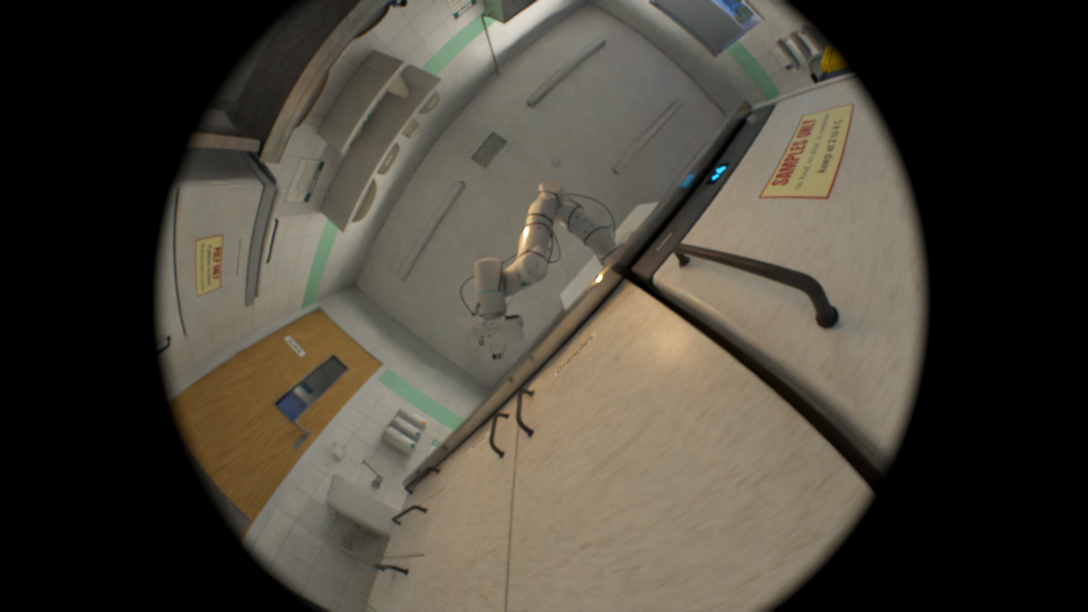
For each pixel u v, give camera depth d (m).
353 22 0.220
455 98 1.638
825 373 0.080
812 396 0.092
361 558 0.581
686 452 0.152
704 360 0.198
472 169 2.083
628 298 0.408
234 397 0.624
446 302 2.506
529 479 0.286
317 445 0.952
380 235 2.248
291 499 0.556
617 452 0.212
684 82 1.716
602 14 1.432
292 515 0.488
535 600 0.116
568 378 0.403
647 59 1.647
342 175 1.139
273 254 0.951
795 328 0.117
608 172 2.111
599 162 2.080
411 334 2.598
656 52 1.599
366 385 1.638
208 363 0.529
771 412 0.110
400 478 1.233
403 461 1.363
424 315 2.550
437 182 2.107
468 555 0.230
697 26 1.000
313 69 0.251
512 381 0.547
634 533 0.128
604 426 0.256
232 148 0.189
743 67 1.052
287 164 0.704
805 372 0.097
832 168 0.110
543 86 1.743
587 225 0.881
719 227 0.270
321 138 0.814
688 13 0.912
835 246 0.101
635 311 0.364
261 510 0.351
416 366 2.278
